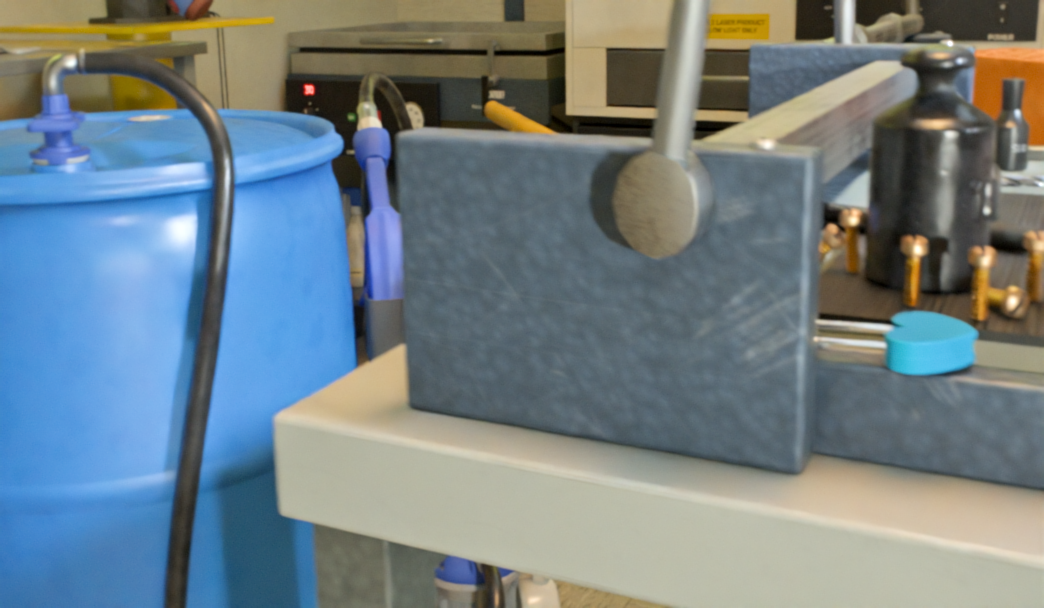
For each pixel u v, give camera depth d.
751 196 0.401
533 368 0.455
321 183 1.243
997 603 0.364
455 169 0.453
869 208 0.504
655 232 0.399
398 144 0.462
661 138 0.392
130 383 1.077
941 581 0.370
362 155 1.393
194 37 3.151
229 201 1.072
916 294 0.468
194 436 1.075
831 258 0.566
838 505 0.393
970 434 0.406
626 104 2.828
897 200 0.485
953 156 0.472
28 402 1.065
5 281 1.047
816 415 0.430
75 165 1.090
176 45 2.098
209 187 1.082
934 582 0.371
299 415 0.483
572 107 2.899
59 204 1.038
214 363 1.076
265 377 1.153
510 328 0.456
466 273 0.460
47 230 1.046
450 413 0.479
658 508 0.411
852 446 0.426
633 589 0.423
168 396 1.092
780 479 0.414
